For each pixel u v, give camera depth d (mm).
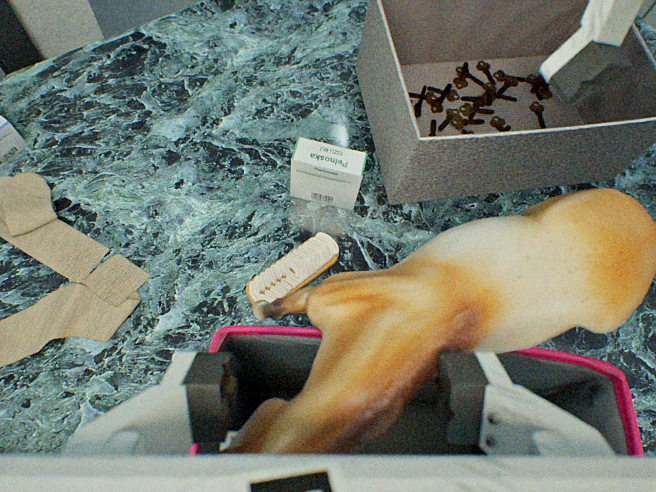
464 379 115
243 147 685
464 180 636
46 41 743
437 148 550
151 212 632
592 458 80
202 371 119
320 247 608
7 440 511
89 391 538
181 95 711
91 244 604
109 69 719
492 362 121
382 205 667
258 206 649
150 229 622
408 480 75
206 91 718
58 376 541
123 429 99
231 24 776
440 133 718
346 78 752
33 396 530
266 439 115
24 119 671
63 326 551
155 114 694
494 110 746
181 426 115
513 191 695
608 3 134
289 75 745
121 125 681
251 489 73
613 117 690
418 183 622
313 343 318
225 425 120
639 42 628
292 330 303
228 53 752
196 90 717
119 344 561
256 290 582
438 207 673
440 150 555
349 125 717
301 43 773
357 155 588
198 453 276
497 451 113
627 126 575
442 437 538
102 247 604
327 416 113
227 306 590
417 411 546
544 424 99
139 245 612
